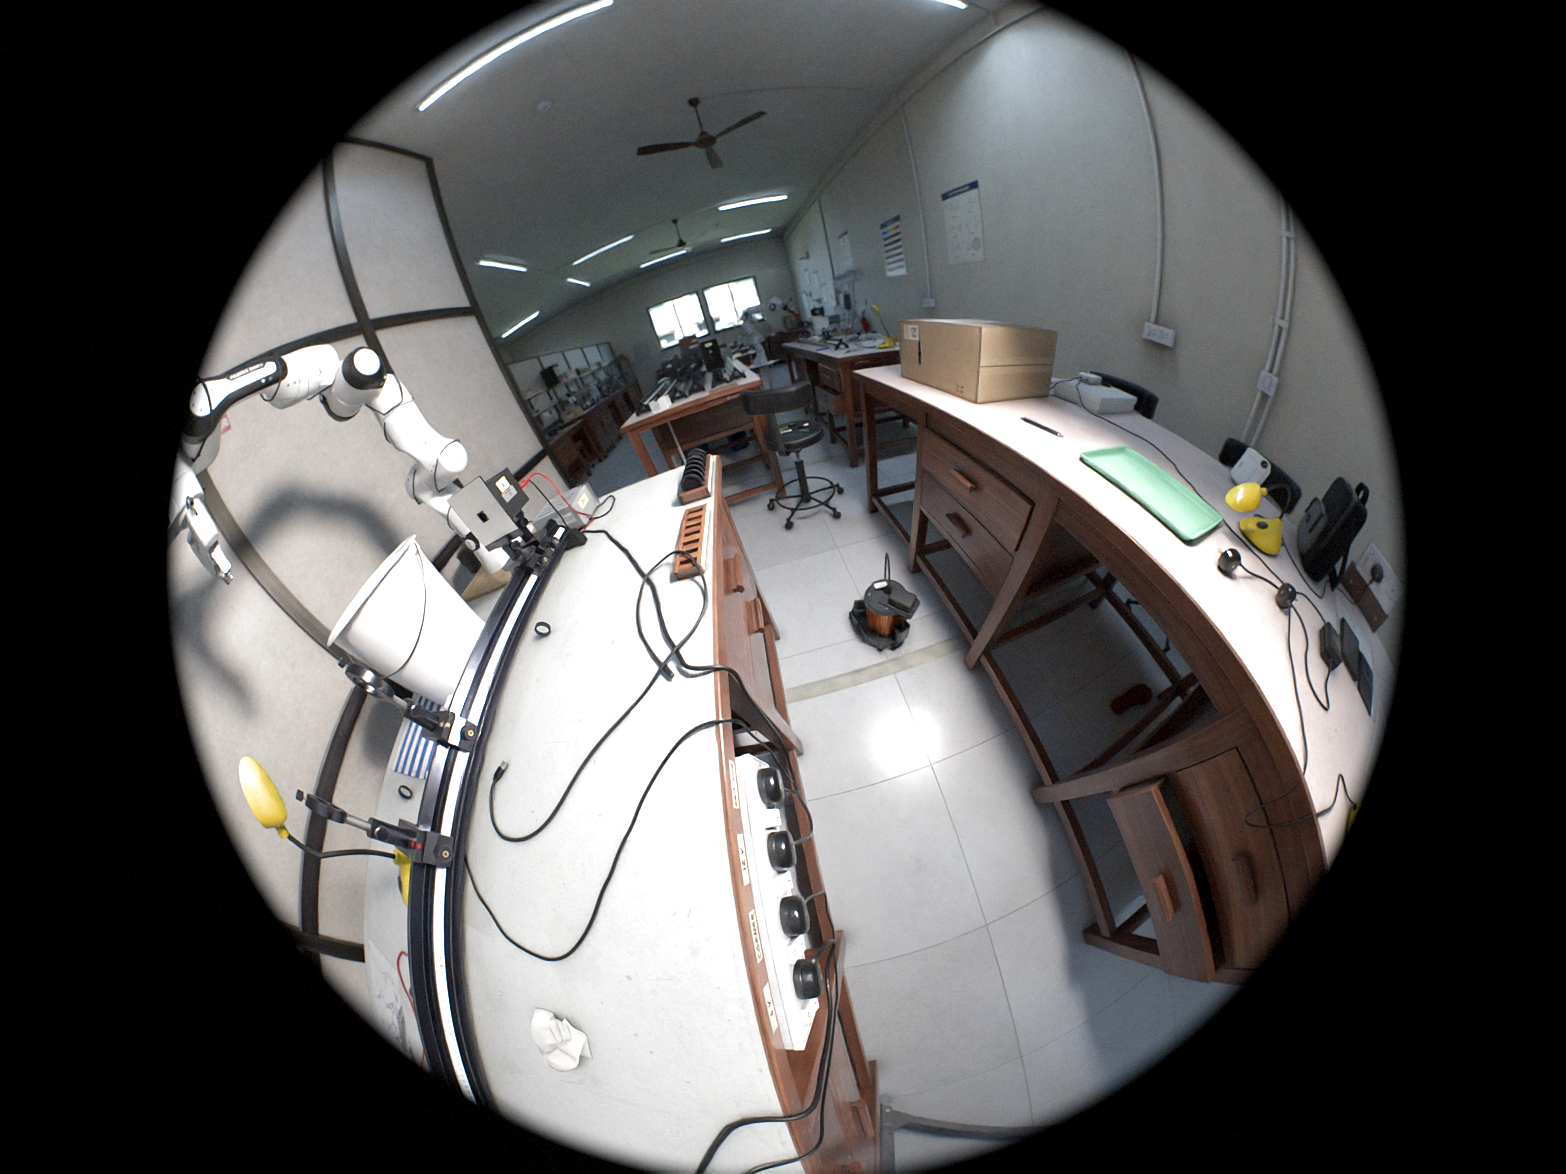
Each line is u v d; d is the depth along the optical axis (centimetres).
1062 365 131.6
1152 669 75.6
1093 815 53.7
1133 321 70.1
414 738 30.2
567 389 439.3
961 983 31.3
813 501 211.3
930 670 111.2
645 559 52.8
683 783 25.1
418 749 28.4
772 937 15.8
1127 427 56.6
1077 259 78.2
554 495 191.4
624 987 9.7
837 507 200.5
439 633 33.5
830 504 204.6
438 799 17.0
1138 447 48.4
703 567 46.1
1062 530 62.8
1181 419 68.4
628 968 11.3
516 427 153.9
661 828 21.9
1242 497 18.2
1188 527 28.5
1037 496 55.3
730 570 70.8
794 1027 8.5
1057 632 104.9
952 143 80.4
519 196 98.6
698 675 33.9
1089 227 57.4
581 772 26.6
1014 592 71.3
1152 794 23.2
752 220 392.1
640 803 23.5
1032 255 103.6
